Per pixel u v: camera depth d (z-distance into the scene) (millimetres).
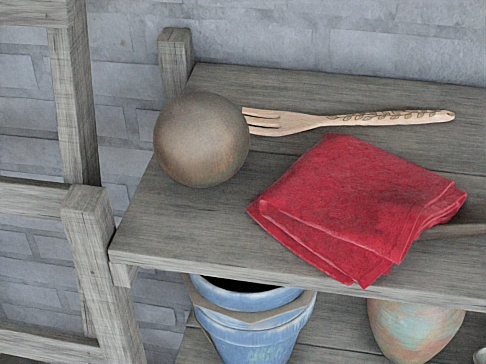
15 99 1251
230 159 815
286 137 944
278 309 976
